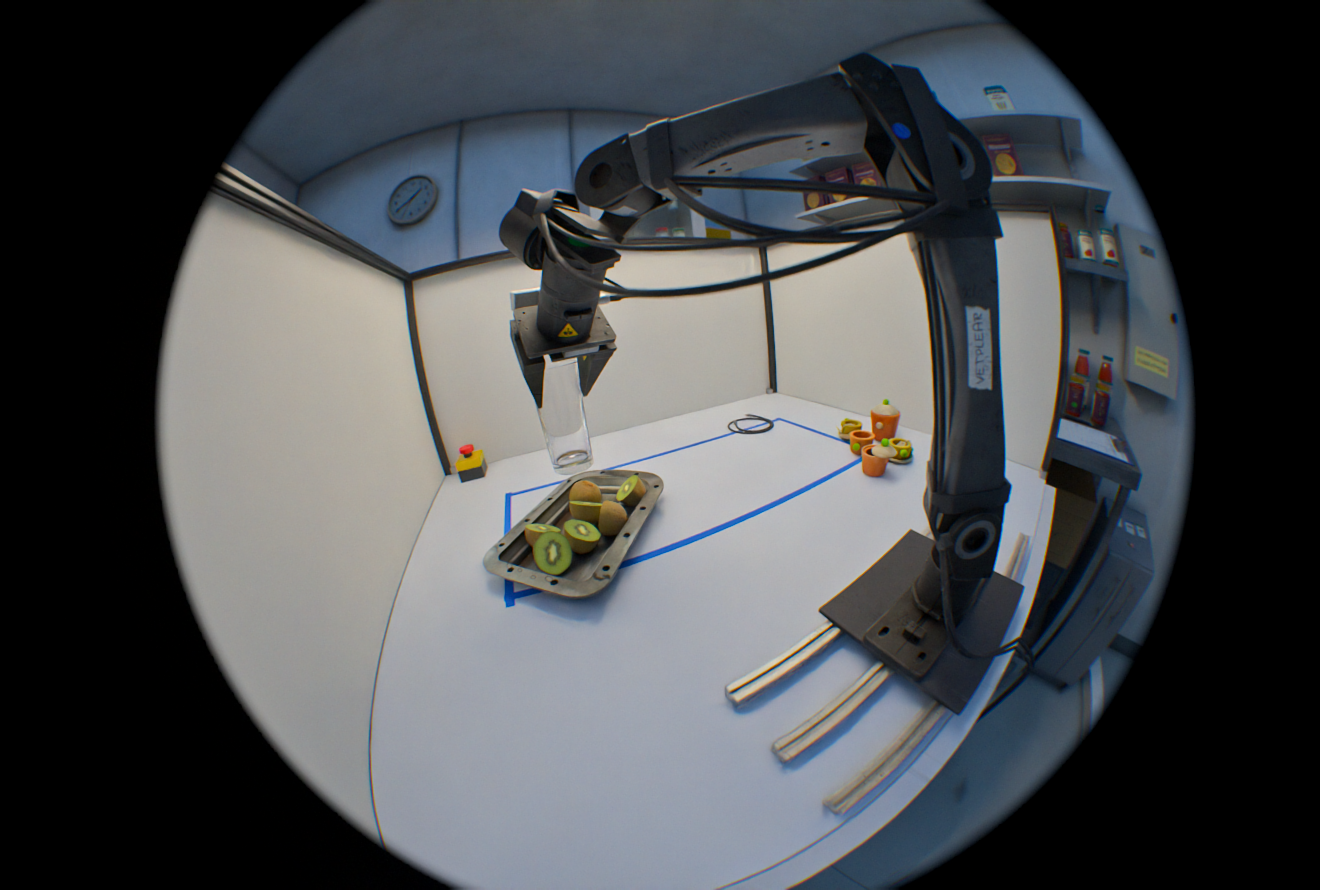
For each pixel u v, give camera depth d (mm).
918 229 133
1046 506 281
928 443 600
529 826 74
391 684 171
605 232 252
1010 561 219
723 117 153
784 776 124
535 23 467
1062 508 404
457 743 136
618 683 233
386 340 477
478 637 273
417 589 333
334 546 211
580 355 340
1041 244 256
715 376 1054
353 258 314
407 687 177
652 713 201
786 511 476
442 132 961
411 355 622
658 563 402
